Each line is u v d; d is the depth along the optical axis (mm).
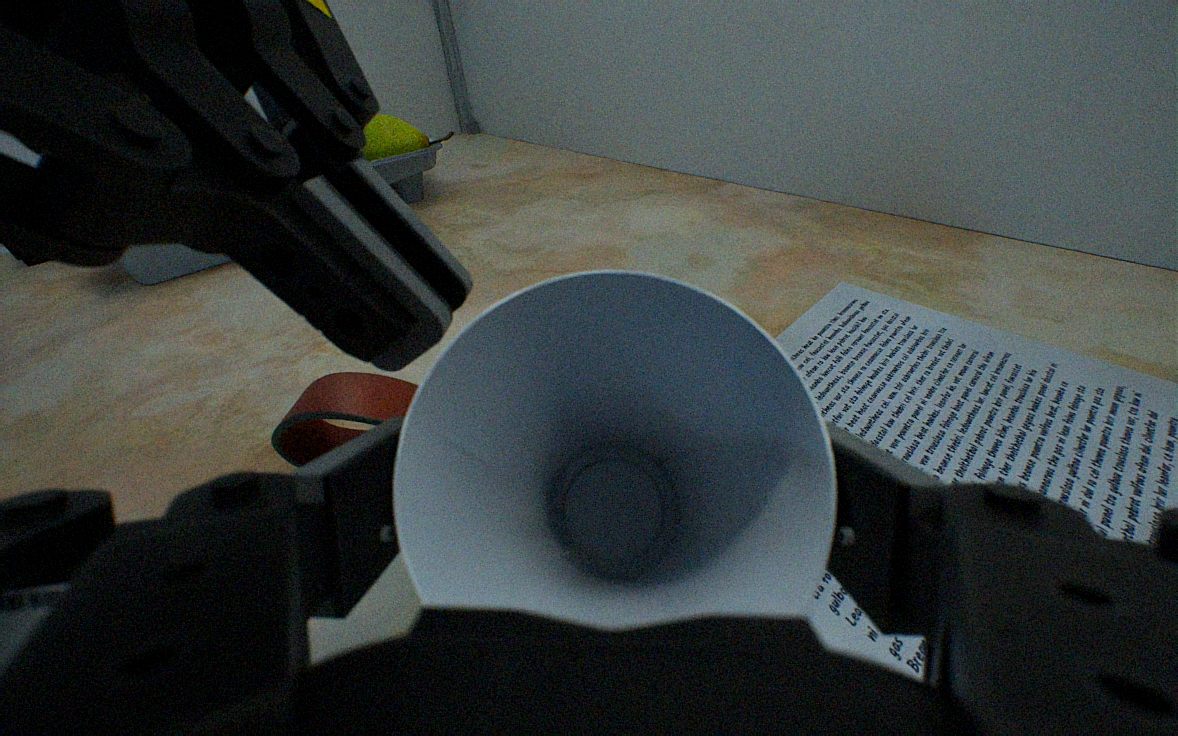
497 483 126
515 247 477
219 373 343
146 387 337
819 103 468
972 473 229
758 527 99
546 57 693
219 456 277
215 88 75
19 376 360
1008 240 410
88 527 51
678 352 111
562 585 133
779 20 458
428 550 83
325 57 106
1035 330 311
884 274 382
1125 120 335
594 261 439
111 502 55
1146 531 200
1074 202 374
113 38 65
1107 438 239
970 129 397
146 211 66
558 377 126
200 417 306
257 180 76
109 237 67
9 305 461
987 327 317
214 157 74
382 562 78
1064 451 235
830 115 466
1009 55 360
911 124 424
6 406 332
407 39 784
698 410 125
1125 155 343
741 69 505
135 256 448
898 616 63
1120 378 271
